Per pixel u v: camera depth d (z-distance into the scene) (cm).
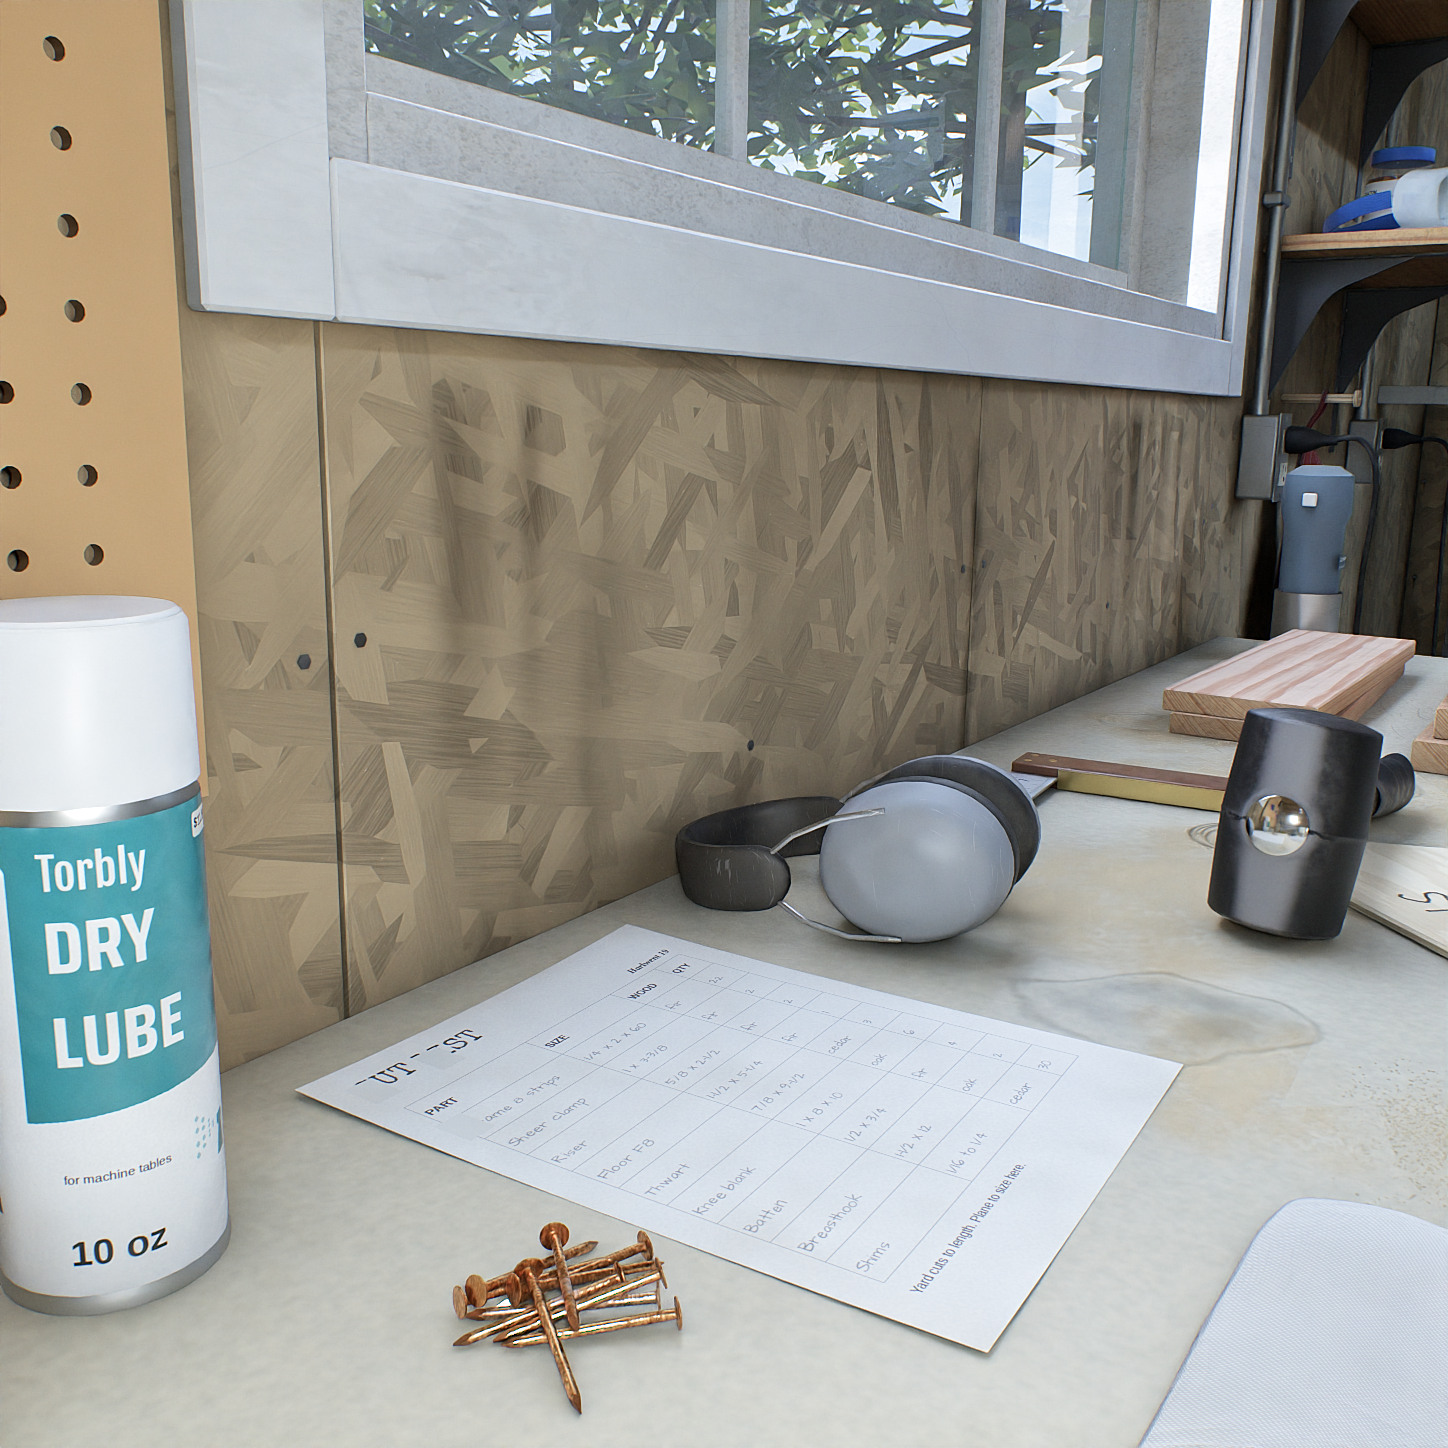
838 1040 58.9
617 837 75.3
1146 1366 38.9
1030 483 117.3
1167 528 151.2
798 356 82.0
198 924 41.0
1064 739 116.0
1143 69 152.5
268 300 51.2
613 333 67.7
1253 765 70.0
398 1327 40.0
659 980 64.9
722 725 82.5
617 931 70.4
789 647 87.8
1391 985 65.8
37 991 38.2
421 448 59.9
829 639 92.0
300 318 53.0
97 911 38.1
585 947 68.9
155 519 47.1
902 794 68.0
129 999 39.1
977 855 66.1
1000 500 112.5
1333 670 128.8
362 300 54.8
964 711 111.9
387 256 55.5
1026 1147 50.5
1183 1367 38.2
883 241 91.1
